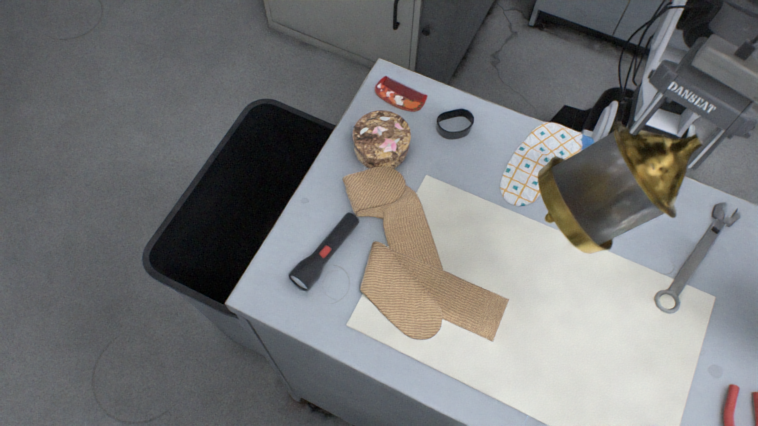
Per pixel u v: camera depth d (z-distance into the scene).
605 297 1.020
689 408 0.948
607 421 0.938
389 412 1.208
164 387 1.826
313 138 1.543
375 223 1.079
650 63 1.222
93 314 1.919
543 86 2.281
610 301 1.017
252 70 2.314
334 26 2.212
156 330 1.898
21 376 1.840
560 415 0.942
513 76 2.301
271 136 1.614
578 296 1.020
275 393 1.818
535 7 2.299
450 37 2.007
